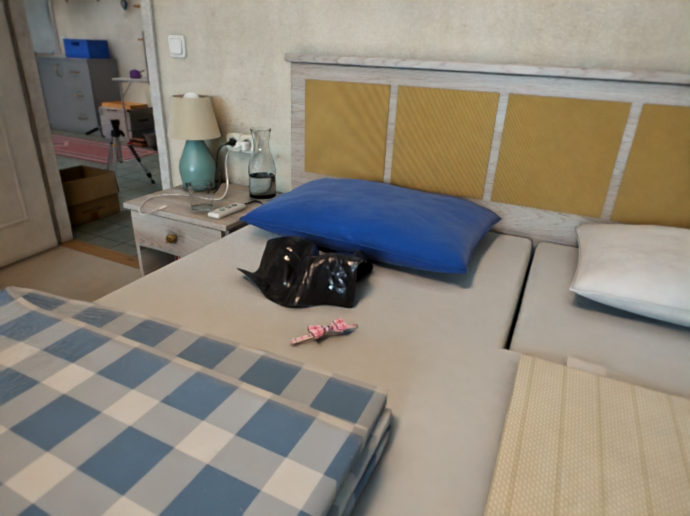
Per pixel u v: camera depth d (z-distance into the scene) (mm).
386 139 1483
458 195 1444
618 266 954
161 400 546
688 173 1167
